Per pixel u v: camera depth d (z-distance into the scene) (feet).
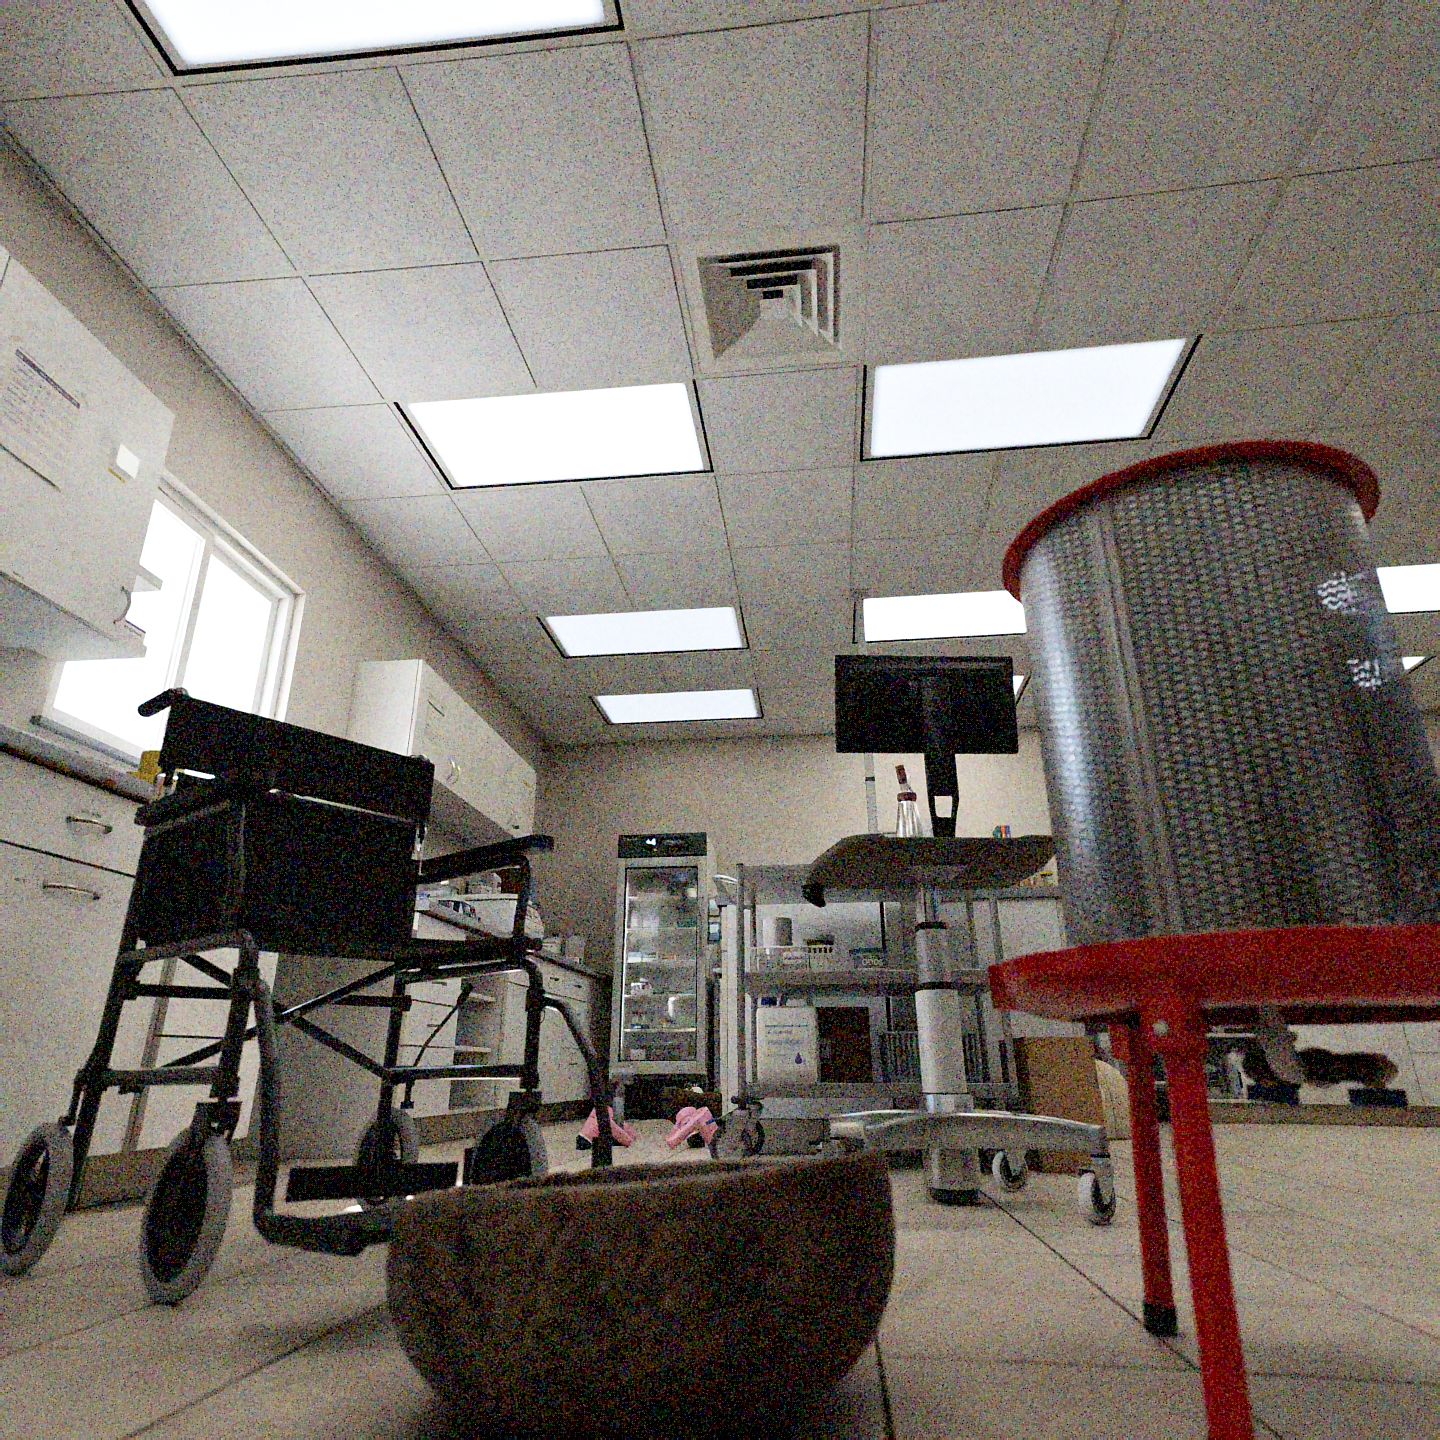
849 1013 9.681
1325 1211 6.464
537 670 19.894
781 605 17.175
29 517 7.463
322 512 13.822
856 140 8.686
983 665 7.583
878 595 16.835
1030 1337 3.293
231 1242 5.358
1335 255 9.989
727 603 17.086
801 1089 8.920
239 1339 3.372
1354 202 9.404
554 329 10.820
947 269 10.054
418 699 14.295
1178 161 8.940
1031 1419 2.527
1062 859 3.508
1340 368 11.558
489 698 20.354
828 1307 2.225
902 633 18.387
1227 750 2.884
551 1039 17.197
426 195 9.209
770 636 18.390
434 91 8.268
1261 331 10.962
